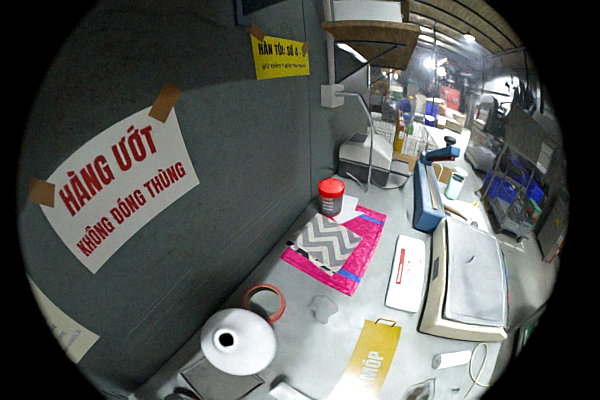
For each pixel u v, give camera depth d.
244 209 0.316
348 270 0.369
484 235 0.254
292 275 0.376
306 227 0.489
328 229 0.473
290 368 0.203
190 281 0.235
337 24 0.256
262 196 0.353
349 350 0.221
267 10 0.176
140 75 0.097
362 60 0.734
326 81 0.442
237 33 0.166
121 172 0.116
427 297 0.254
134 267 0.144
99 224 0.099
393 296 0.285
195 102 0.170
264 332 0.153
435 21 2.379
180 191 0.191
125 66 0.076
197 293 0.252
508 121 0.730
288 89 0.314
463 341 0.135
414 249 0.368
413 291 0.279
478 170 2.340
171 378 0.137
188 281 0.231
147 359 0.132
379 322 0.257
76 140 0.059
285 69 0.279
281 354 0.228
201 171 0.214
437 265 0.280
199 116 0.183
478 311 0.126
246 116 0.251
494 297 0.123
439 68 6.710
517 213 0.824
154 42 0.087
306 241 0.446
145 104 0.118
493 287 0.142
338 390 0.152
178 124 0.163
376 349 0.210
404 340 0.208
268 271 0.388
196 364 0.186
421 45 5.893
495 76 2.243
